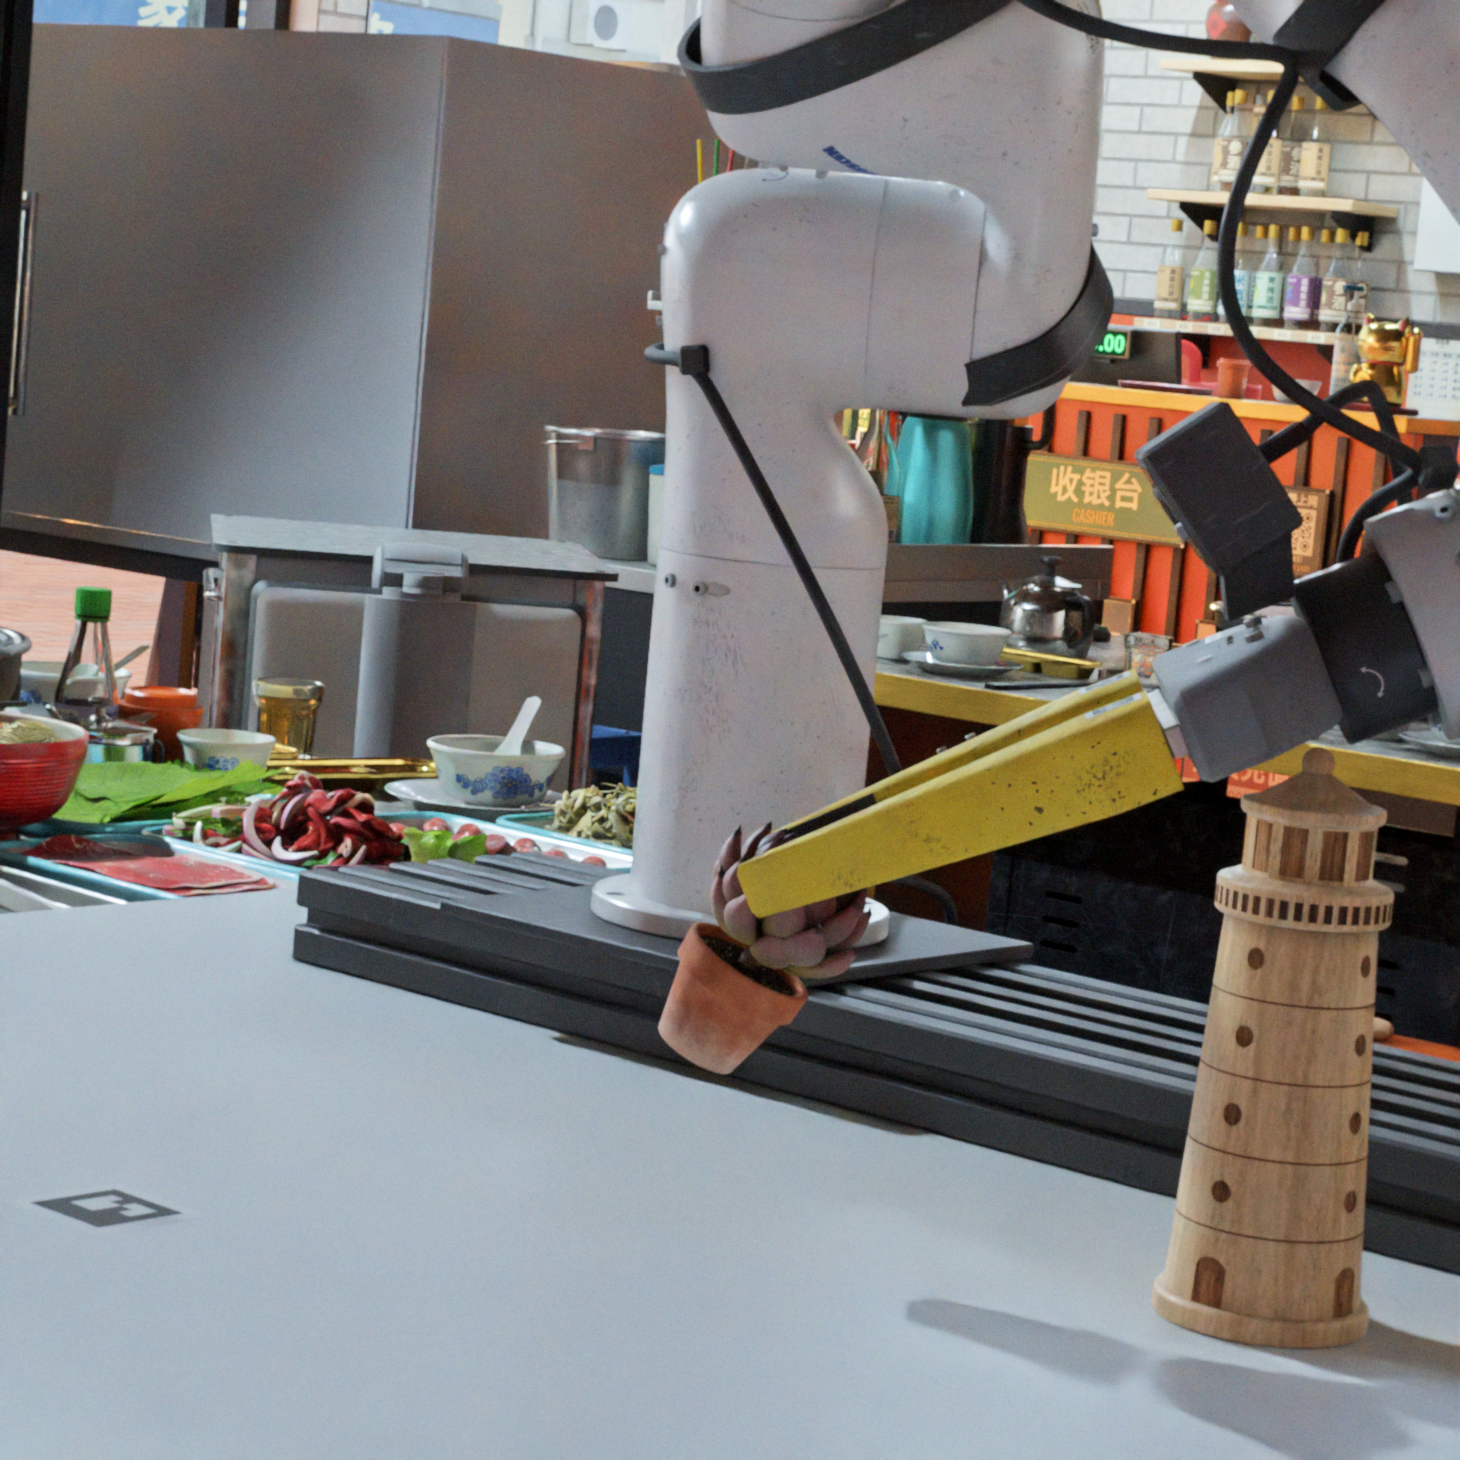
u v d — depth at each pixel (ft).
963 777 3.617
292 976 5.089
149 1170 3.938
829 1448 3.181
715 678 4.791
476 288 17.461
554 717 12.418
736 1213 3.978
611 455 15.790
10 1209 3.728
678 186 18.543
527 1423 3.175
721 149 18.772
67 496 18.833
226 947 5.261
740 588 4.769
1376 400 3.778
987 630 14.524
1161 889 14.266
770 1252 3.826
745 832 4.802
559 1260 3.720
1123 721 3.560
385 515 17.414
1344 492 22.445
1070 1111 4.344
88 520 18.739
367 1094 4.397
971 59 4.480
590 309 18.140
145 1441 3.036
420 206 17.196
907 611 16.268
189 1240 3.671
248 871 7.888
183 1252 3.624
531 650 12.376
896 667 14.498
